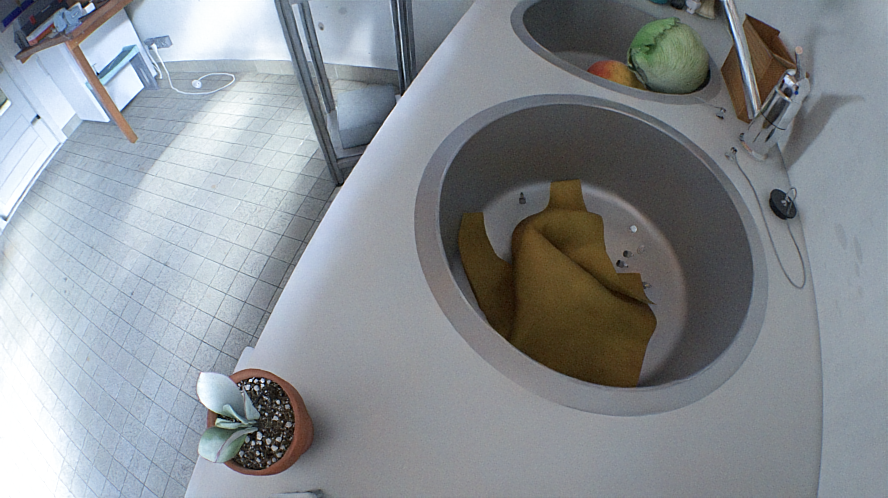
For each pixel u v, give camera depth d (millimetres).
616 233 567
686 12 717
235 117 1819
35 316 1186
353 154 1448
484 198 564
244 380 239
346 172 1597
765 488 246
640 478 263
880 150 246
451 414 292
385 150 430
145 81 2010
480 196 551
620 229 571
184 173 1620
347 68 1875
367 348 317
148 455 977
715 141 464
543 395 299
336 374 305
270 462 213
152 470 953
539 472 269
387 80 1888
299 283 345
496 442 281
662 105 496
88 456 924
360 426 285
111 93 1812
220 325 1243
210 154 1681
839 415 250
